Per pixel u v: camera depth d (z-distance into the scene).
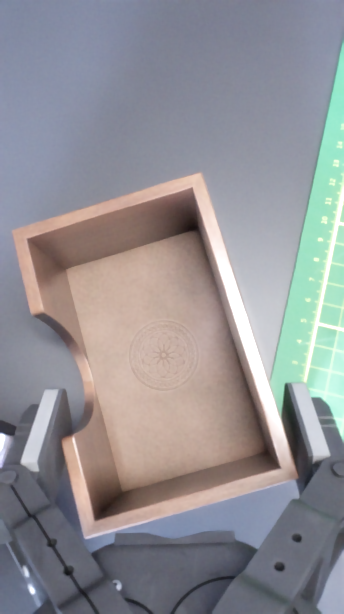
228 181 0.253
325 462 0.149
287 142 0.256
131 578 0.121
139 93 0.265
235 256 0.246
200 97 0.263
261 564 0.117
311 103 0.259
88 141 0.261
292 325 0.237
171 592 0.118
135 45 0.270
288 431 0.182
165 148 0.258
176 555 0.126
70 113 0.265
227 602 0.107
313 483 0.142
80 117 0.264
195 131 0.259
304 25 0.267
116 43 0.271
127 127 0.262
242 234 0.248
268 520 0.224
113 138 0.261
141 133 0.261
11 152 0.262
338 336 0.235
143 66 0.267
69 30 0.274
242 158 0.255
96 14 0.275
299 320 0.237
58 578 0.115
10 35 0.275
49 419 0.170
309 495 0.139
